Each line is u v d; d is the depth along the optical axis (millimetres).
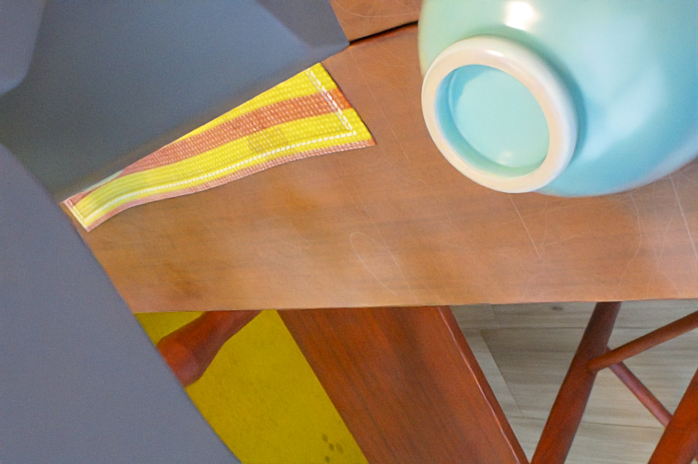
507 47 290
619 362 1286
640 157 313
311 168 490
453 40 313
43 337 55
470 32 306
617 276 414
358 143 456
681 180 366
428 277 489
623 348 1184
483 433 1376
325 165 482
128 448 58
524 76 290
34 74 93
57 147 113
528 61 288
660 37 288
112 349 60
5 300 54
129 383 60
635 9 286
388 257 498
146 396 61
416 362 1366
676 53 291
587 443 1747
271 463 1669
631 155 311
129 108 108
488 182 324
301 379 1707
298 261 547
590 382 1232
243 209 548
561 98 290
